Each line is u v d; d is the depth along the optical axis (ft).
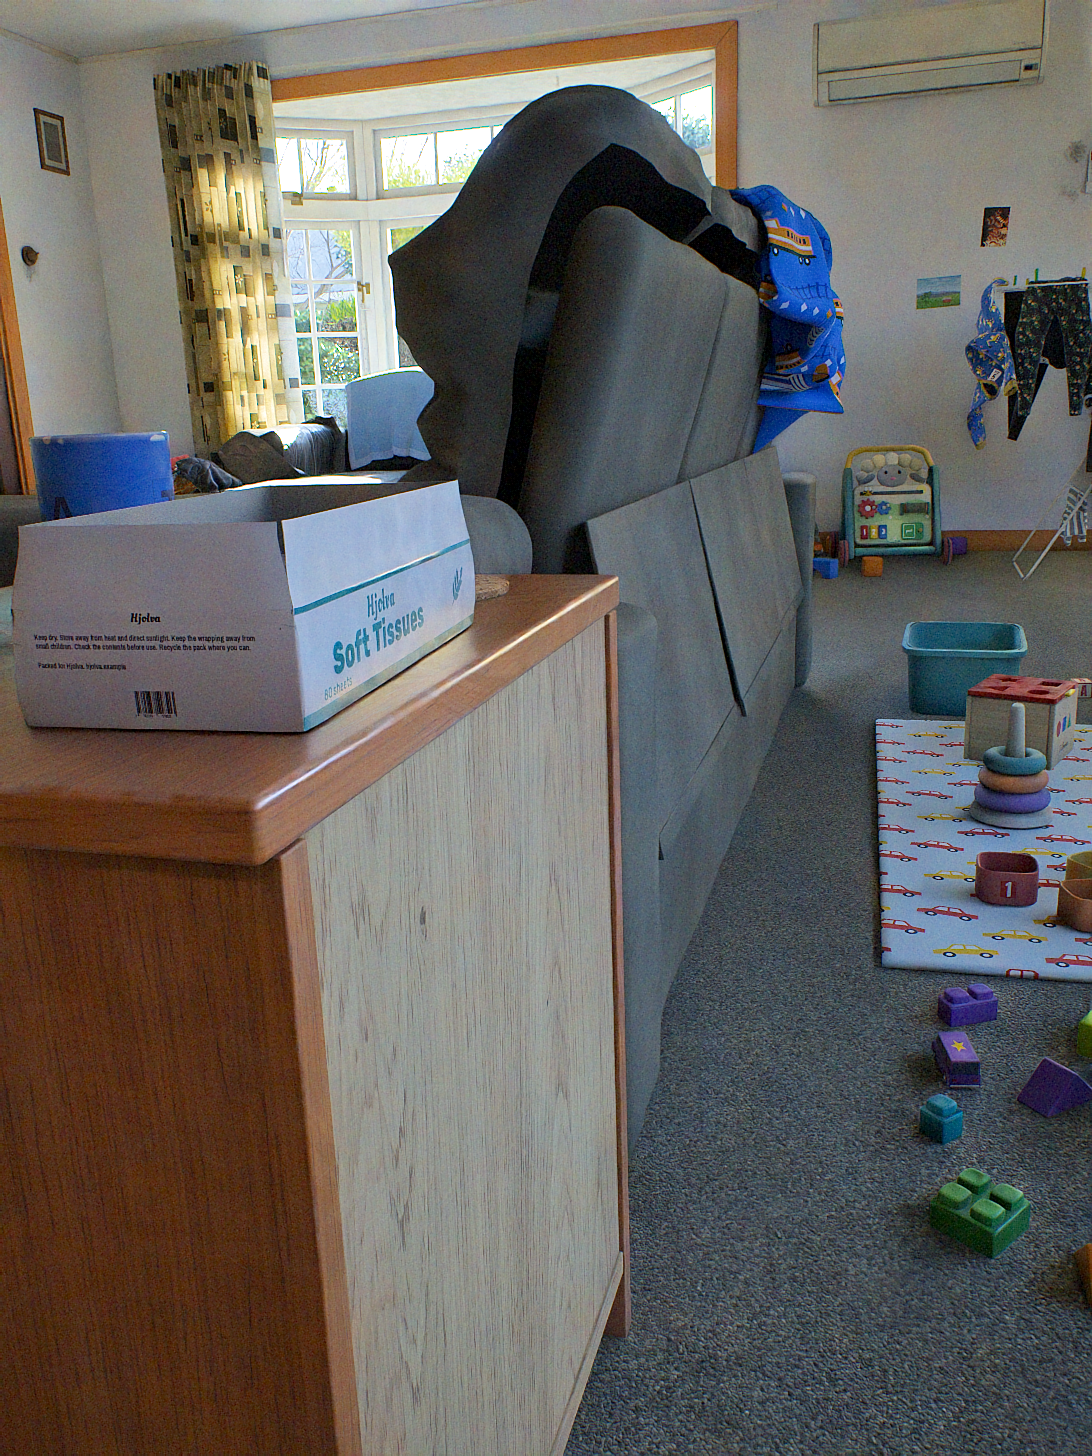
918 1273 3.231
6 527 3.460
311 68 18.289
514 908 2.047
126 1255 1.445
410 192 20.224
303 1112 1.312
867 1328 3.048
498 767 1.935
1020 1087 4.068
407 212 20.186
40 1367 1.540
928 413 17.186
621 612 3.477
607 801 2.672
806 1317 3.092
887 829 6.425
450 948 1.758
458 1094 1.815
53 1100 1.414
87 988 1.355
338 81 18.315
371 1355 1.540
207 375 19.731
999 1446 2.695
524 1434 2.233
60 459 2.361
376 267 20.610
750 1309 3.127
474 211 3.647
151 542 1.410
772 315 6.768
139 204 19.809
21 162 18.381
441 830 1.704
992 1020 4.500
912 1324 3.055
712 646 5.314
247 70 18.131
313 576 1.439
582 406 3.642
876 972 4.912
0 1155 1.463
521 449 5.253
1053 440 16.814
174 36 18.501
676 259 4.052
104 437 2.354
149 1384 1.490
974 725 7.533
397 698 1.580
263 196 18.754
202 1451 1.494
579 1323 2.613
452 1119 1.794
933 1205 3.384
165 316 20.186
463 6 17.553
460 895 1.789
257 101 18.184
